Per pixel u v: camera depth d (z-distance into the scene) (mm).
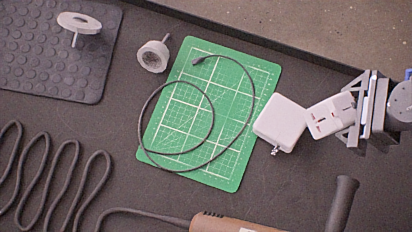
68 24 1407
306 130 1407
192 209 1360
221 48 1460
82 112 1422
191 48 1461
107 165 1381
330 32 2440
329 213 1286
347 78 1441
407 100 1111
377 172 1380
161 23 1481
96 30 1426
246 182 1376
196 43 1464
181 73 1444
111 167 1382
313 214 1356
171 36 1472
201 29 1476
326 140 1401
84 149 1398
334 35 2436
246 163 1385
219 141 1399
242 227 1278
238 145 1396
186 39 1467
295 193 1368
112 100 1429
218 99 1426
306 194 1368
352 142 1192
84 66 1448
